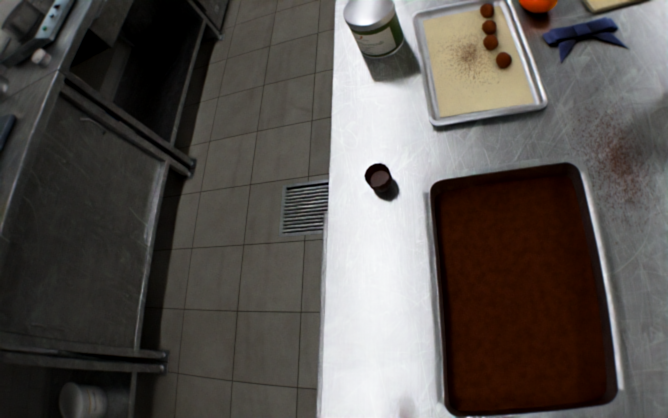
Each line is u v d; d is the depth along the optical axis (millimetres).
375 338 526
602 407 342
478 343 448
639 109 494
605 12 567
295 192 1781
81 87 1393
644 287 418
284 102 1973
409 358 500
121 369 1437
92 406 1390
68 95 1333
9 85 1448
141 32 2357
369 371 512
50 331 1173
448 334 465
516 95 573
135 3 2119
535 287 446
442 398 410
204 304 1711
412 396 480
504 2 642
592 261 424
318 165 1758
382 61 695
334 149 662
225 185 1914
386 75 680
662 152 462
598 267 405
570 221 456
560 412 358
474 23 650
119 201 1585
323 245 661
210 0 2264
